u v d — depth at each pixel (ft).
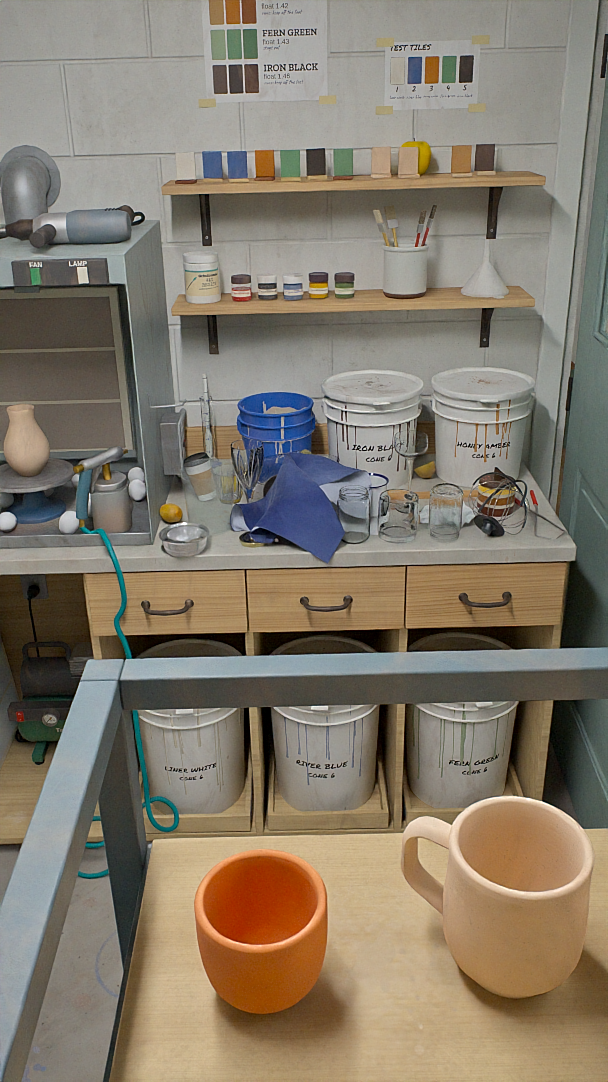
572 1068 1.643
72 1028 6.393
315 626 6.846
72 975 6.779
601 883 2.022
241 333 7.876
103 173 7.325
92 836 7.786
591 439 7.500
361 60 6.997
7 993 1.261
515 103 7.130
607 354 7.050
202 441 8.226
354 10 6.855
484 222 7.504
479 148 7.025
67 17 6.862
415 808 7.938
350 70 7.025
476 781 7.724
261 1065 1.662
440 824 1.807
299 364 7.994
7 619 9.009
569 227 7.468
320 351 7.947
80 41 6.929
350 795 7.834
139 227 7.038
